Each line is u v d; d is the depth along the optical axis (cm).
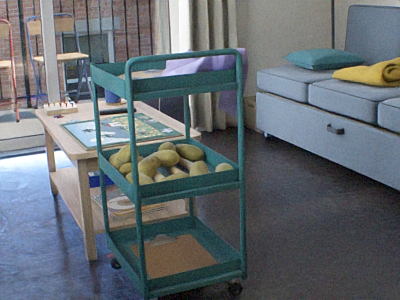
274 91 348.5
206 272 179.2
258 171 311.6
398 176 256.4
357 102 276.4
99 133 197.4
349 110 283.2
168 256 197.2
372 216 245.9
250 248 222.2
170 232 216.6
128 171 179.3
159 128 228.0
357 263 205.6
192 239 209.8
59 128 238.6
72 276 204.6
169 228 216.1
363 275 196.8
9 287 196.9
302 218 247.9
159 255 198.2
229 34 380.8
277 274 201.2
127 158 182.5
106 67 192.7
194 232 216.8
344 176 297.8
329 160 325.0
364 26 367.9
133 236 211.0
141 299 188.2
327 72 338.0
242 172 174.0
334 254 213.7
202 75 163.5
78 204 239.6
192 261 193.0
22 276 204.9
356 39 376.1
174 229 217.0
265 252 218.3
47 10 353.4
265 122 364.4
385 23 348.2
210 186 171.8
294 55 355.3
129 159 182.8
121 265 191.1
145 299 171.0
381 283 190.5
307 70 348.8
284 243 225.0
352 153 286.3
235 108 187.2
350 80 300.3
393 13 342.2
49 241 234.1
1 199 283.6
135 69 196.9
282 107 342.6
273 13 402.6
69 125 238.8
